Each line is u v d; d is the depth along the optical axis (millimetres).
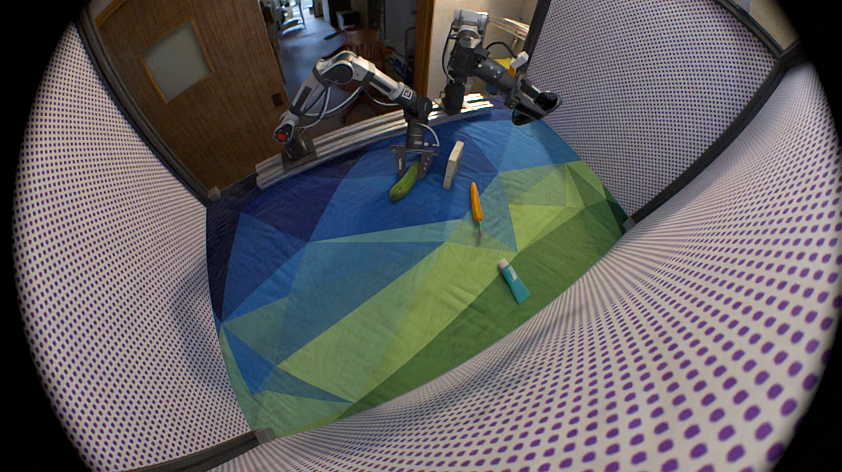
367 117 2240
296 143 656
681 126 424
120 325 149
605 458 60
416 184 747
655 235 378
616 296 282
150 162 343
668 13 237
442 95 1619
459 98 839
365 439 258
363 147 805
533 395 186
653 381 86
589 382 144
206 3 333
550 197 772
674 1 187
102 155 145
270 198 686
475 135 881
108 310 129
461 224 693
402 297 586
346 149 778
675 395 60
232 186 698
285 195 695
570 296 514
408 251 643
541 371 232
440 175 771
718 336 60
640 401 80
